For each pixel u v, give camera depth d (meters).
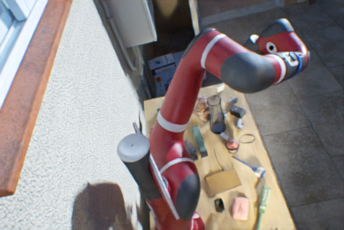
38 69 0.589
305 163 1.995
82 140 0.782
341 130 2.101
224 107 1.499
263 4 3.449
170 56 2.239
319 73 2.518
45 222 0.533
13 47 0.606
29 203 0.499
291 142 2.128
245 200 1.123
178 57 2.283
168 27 3.398
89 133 0.843
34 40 0.680
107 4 1.382
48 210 0.551
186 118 0.899
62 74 0.746
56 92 0.691
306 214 1.772
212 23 3.411
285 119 2.276
